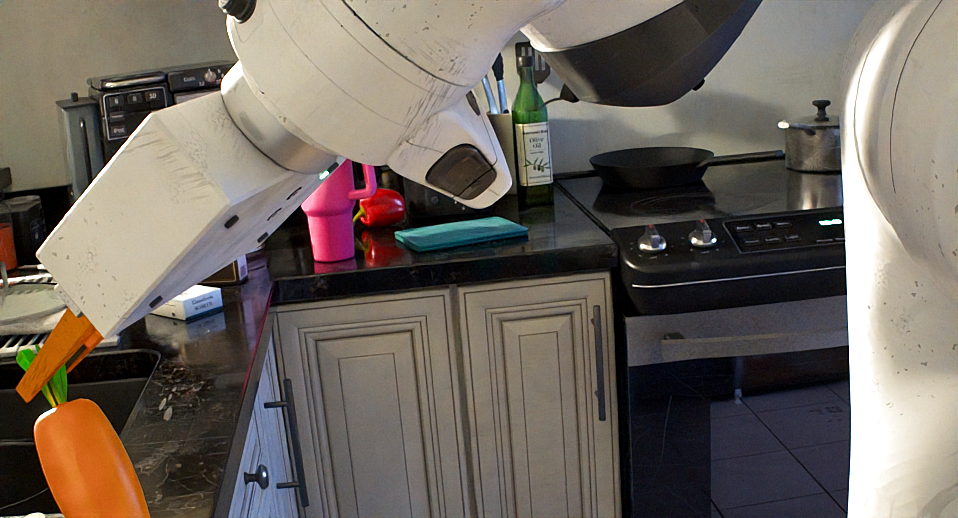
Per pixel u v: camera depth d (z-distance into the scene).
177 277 0.426
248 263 1.917
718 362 1.891
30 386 0.502
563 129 2.470
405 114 0.402
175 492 1.012
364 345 1.865
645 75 0.464
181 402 1.253
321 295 1.811
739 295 1.824
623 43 0.459
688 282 1.798
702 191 2.182
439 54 0.386
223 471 1.057
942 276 0.284
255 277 1.814
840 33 2.478
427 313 1.857
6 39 2.300
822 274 1.820
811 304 1.883
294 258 1.925
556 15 0.461
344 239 1.872
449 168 0.444
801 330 1.892
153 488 1.023
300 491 1.640
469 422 1.910
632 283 1.816
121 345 1.493
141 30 2.329
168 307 1.608
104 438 0.506
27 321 1.551
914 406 0.371
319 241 1.868
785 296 1.836
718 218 1.913
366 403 1.884
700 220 1.844
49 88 2.336
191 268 0.434
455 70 0.394
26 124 2.348
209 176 0.385
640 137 2.490
